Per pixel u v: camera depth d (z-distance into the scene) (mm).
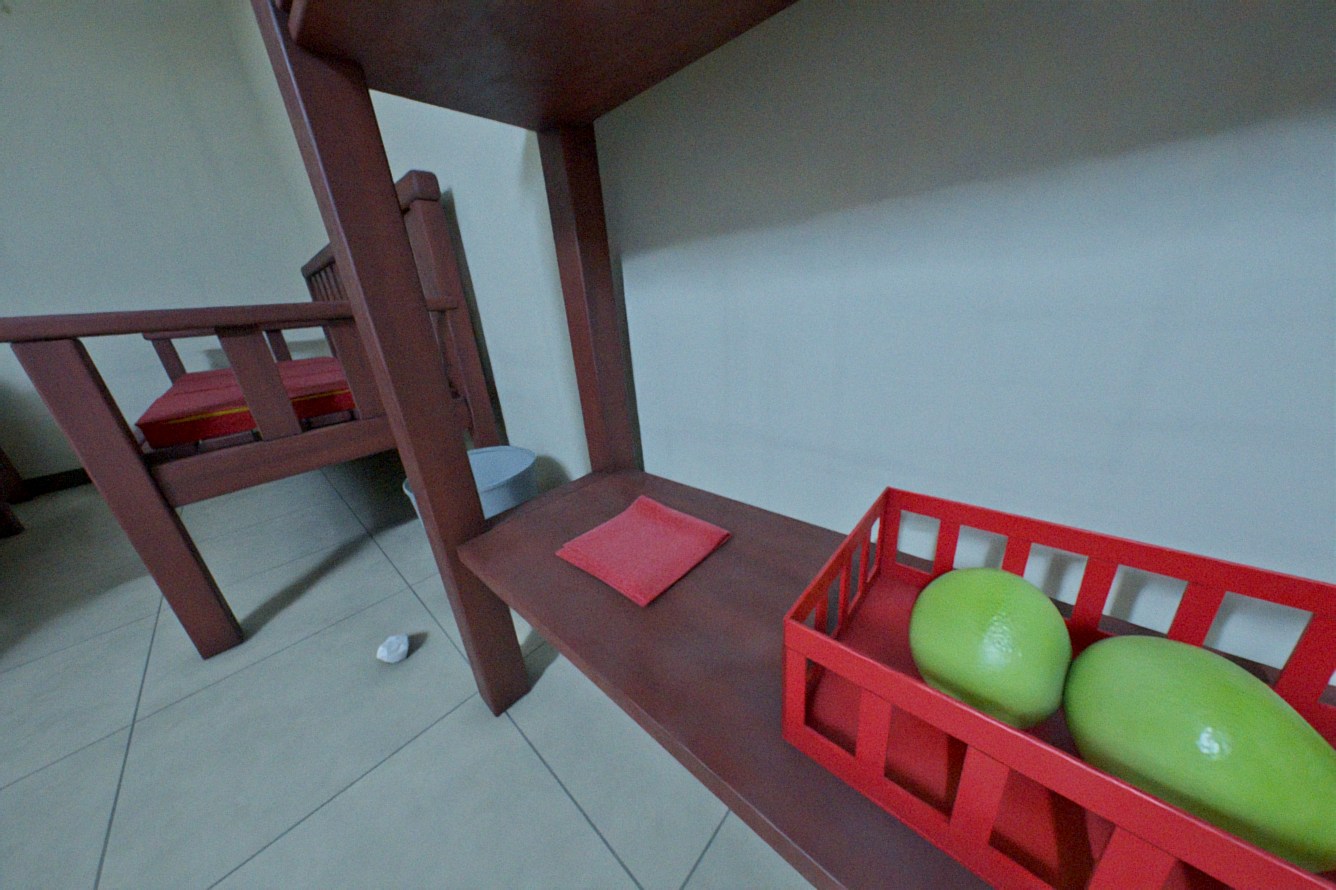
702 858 430
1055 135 304
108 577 1060
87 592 1002
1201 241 275
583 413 690
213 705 661
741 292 519
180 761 577
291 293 2212
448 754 555
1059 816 208
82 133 1676
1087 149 296
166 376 1939
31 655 808
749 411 566
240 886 440
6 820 523
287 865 454
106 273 1772
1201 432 299
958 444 407
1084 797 151
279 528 1245
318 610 864
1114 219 297
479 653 559
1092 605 288
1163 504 323
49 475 1744
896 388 430
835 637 306
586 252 583
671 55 404
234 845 476
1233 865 128
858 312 433
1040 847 197
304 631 807
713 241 524
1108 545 272
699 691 295
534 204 752
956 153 344
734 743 259
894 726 256
